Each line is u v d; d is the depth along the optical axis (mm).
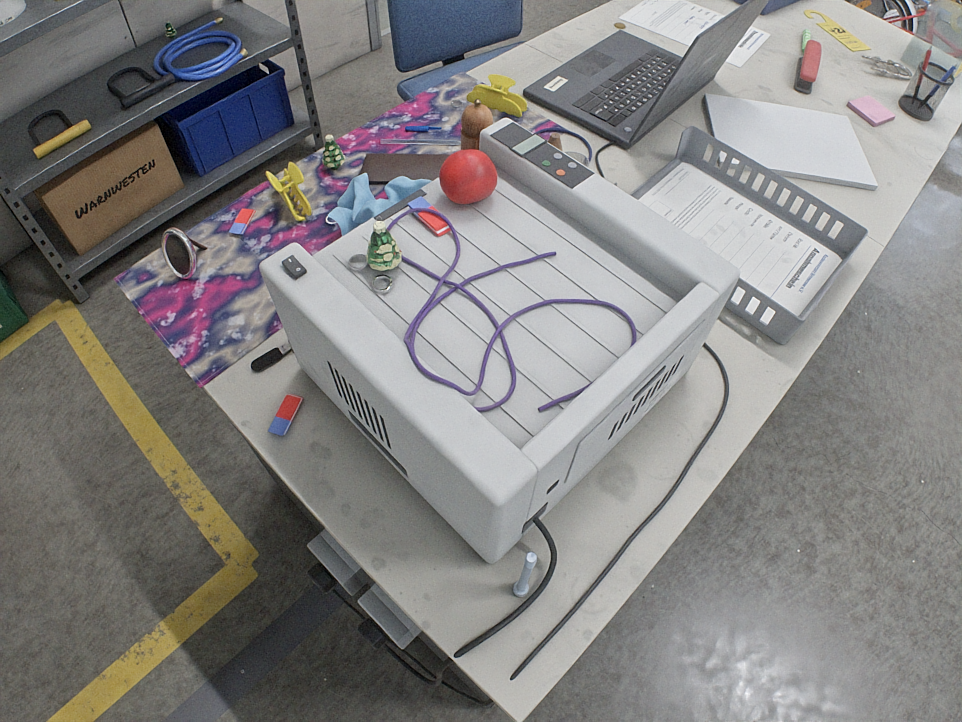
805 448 1564
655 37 1243
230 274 839
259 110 1900
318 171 962
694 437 727
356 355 537
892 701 1210
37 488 1414
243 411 724
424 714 1197
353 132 1019
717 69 1117
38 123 1527
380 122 1036
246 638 1261
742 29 996
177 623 1266
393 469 692
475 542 605
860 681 1238
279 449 699
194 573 1331
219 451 1503
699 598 1347
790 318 761
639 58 1156
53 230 1752
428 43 1596
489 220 682
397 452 617
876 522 1452
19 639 1204
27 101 1587
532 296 624
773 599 1346
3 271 1810
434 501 630
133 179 1694
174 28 1822
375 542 645
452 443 494
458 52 1680
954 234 2063
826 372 1699
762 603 1341
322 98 2331
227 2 1906
